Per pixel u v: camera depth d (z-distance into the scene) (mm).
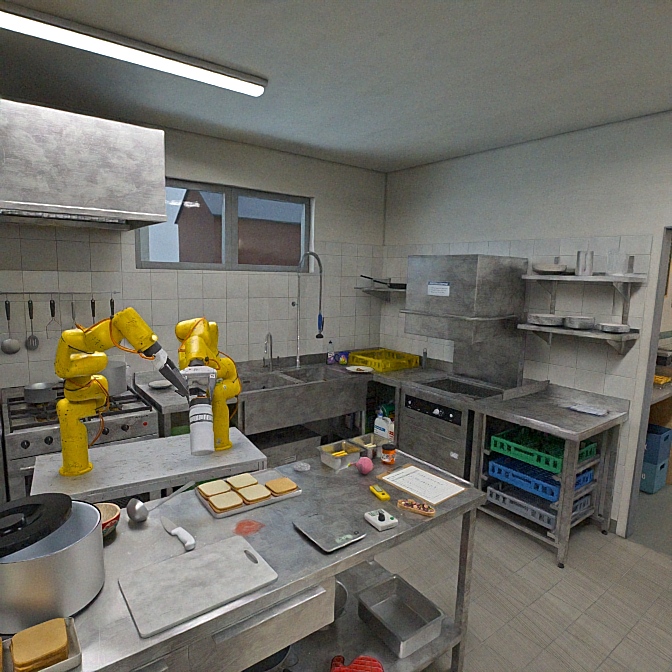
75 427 1820
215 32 1986
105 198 2325
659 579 2660
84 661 1001
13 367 2962
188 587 1236
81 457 1850
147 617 1123
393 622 1981
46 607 1075
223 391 2116
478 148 3698
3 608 1044
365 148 3796
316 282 4340
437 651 1836
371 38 2007
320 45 2081
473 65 2237
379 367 4281
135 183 2401
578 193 3194
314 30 1952
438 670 2014
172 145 3393
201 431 1437
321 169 4217
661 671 2022
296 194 4091
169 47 2130
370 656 1783
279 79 2466
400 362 4548
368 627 1955
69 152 2203
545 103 2695
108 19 1893
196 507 1678
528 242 3511
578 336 3255
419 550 2905
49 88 2648
